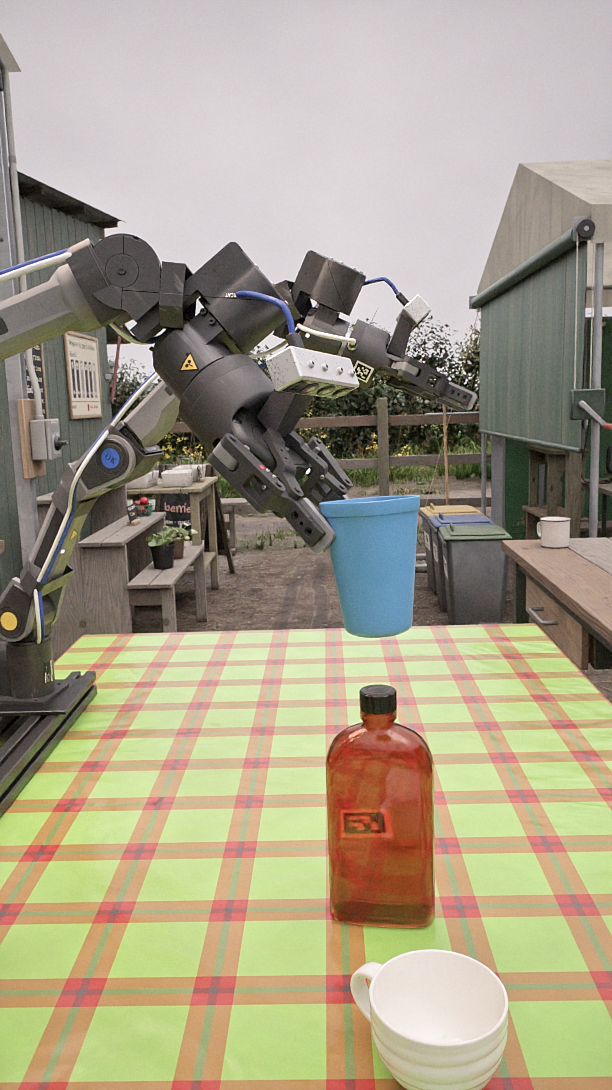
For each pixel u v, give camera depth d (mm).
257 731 1185
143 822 937
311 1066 585
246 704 1293
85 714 1274
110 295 648
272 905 774
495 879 803
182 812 957
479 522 4748
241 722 1221
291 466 621
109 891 805
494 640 1586
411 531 603
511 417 5556
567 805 943
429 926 735
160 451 1143
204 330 667
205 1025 627
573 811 929
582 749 1089
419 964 606
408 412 13376
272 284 667
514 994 649
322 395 651
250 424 644
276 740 1151
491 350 6208
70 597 3867
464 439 14110
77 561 3838
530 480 5942
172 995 660
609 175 4722
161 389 1076
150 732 1195
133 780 1043
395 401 13231
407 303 1014
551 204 4424
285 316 625
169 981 676
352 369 656
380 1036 544
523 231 5076
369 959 695
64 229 4834
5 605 1169
